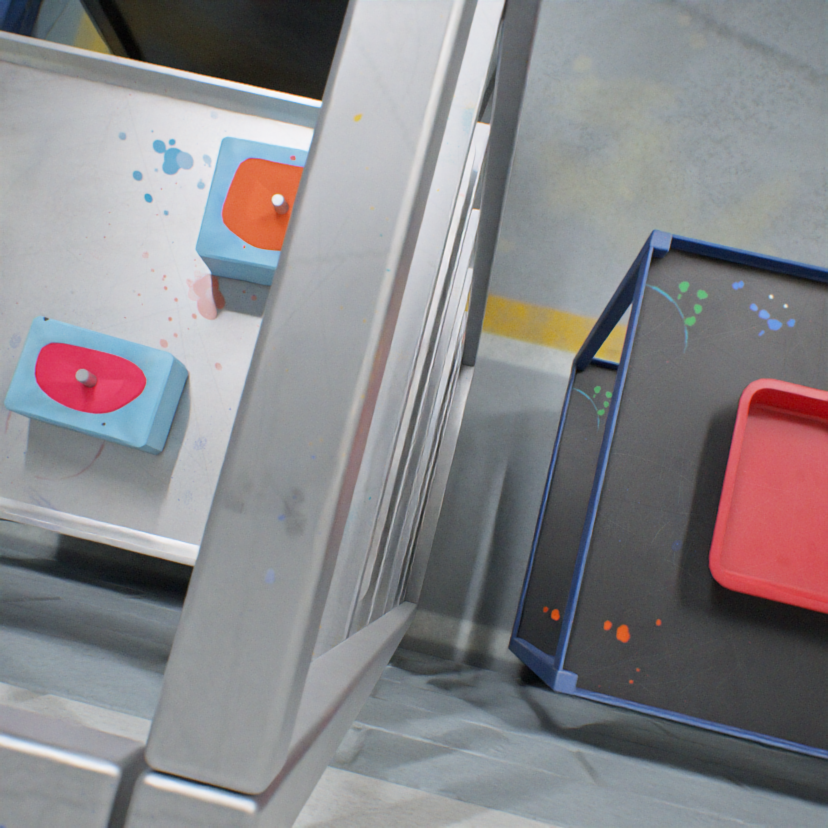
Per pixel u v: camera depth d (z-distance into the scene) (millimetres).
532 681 1812
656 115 1993
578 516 1693
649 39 2018
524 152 1987
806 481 1083
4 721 189
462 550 1867
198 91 890
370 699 1027
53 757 179
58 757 179
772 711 1049
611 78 2007
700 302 1120
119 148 892
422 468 1259
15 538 1890
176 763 178
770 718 1048
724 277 1124
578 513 1694
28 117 898
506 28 689
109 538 814
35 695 663
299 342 190
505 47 713
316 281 191
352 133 196
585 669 1061
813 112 1986
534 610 1670
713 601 1069
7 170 891
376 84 198
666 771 1042
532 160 1984
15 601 1133
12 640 842
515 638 1616
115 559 1880
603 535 1082
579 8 2032
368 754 728
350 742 775
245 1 1349
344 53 199
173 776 180
